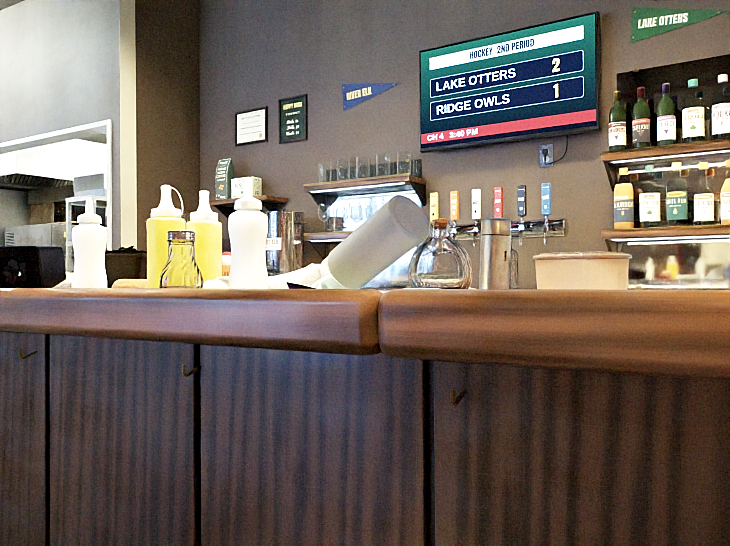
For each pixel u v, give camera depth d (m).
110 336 0.955
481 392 1.108
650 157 2.945
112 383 1.651
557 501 1.038
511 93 3.389
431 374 1.176
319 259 4.191
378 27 3.954
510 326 0.616
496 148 3.540
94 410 1.691
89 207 1.160
